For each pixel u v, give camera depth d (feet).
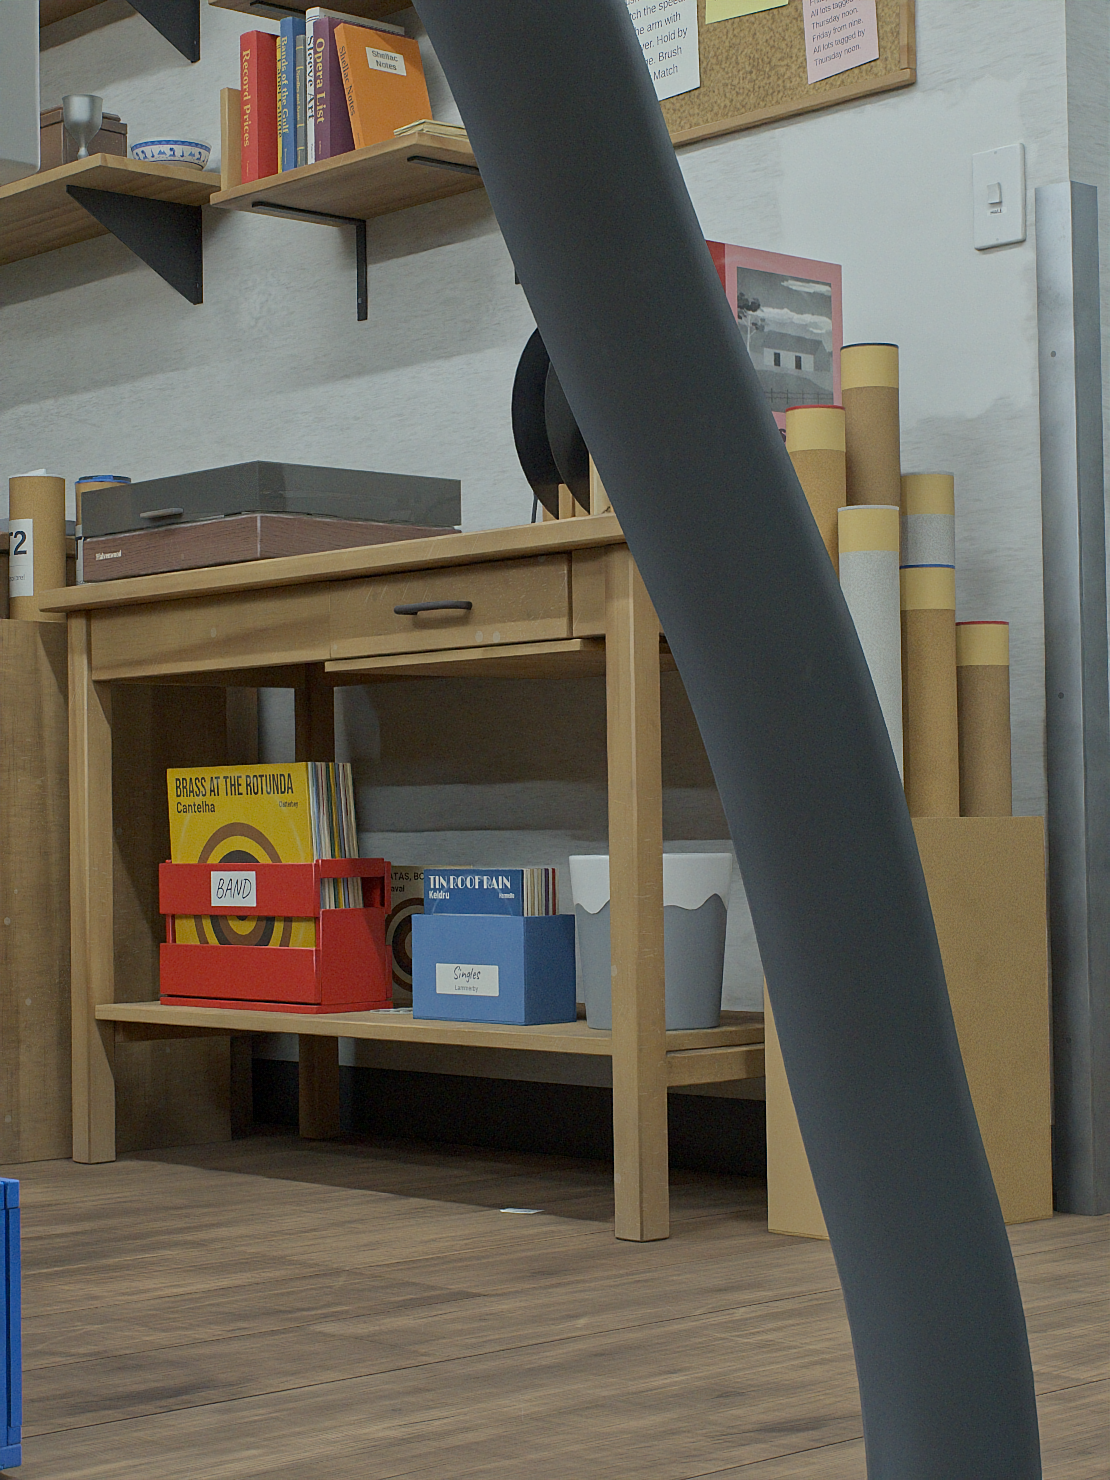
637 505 1.196
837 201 11.571
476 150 1.156
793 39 11.722
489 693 13.155
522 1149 12.911
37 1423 7.088
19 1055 12.793
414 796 13.555
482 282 13.232
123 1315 8.669
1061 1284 8.977
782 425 10.747
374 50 13.159
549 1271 9.406
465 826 13.271
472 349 13.279
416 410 13.583
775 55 11.797
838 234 11.565
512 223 1.163
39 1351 8.083
